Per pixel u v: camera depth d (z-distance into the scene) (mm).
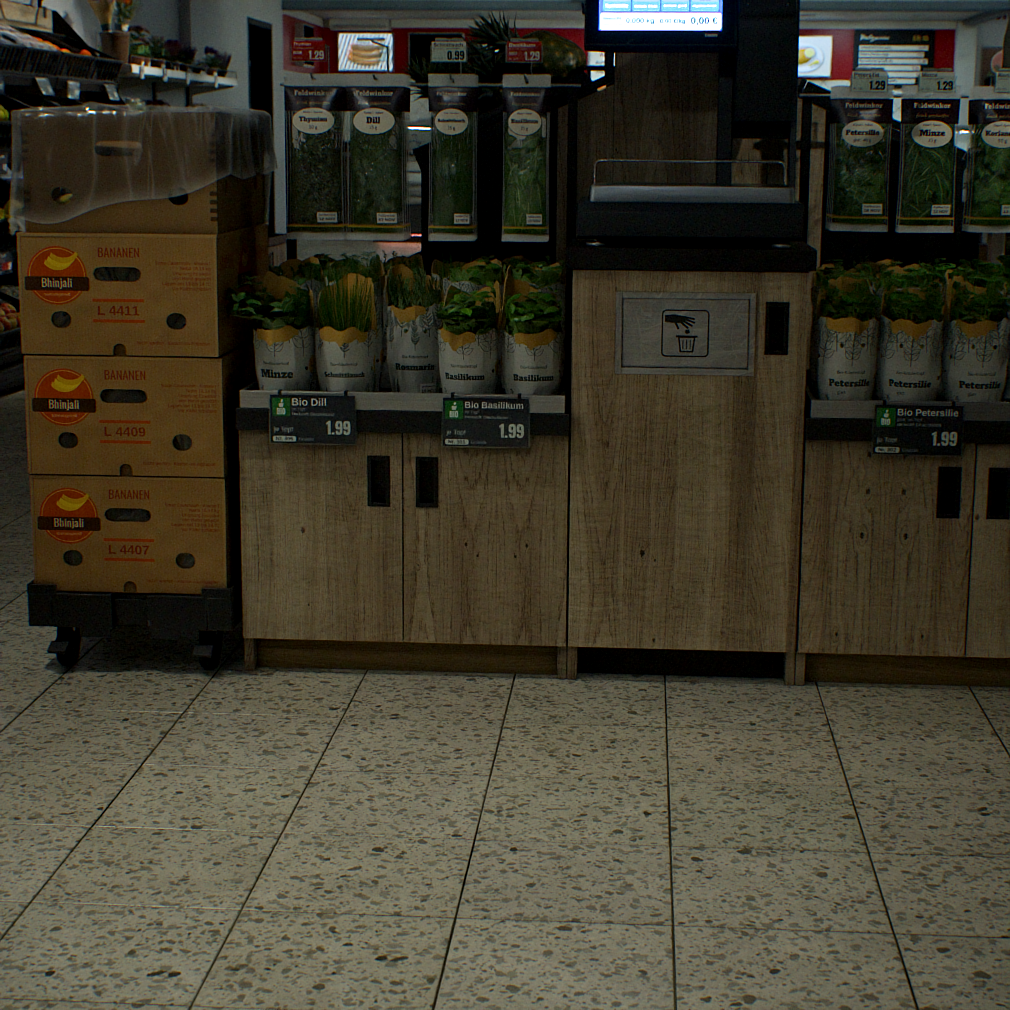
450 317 3645
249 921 2613
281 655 3857
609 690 3719
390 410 3679
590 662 3833
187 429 3704
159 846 2886
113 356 3692
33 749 3337
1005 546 3655
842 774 3237
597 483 3690
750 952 2525
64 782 3168
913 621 3696
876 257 4096
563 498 3701
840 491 3659
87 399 3706
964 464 3631
